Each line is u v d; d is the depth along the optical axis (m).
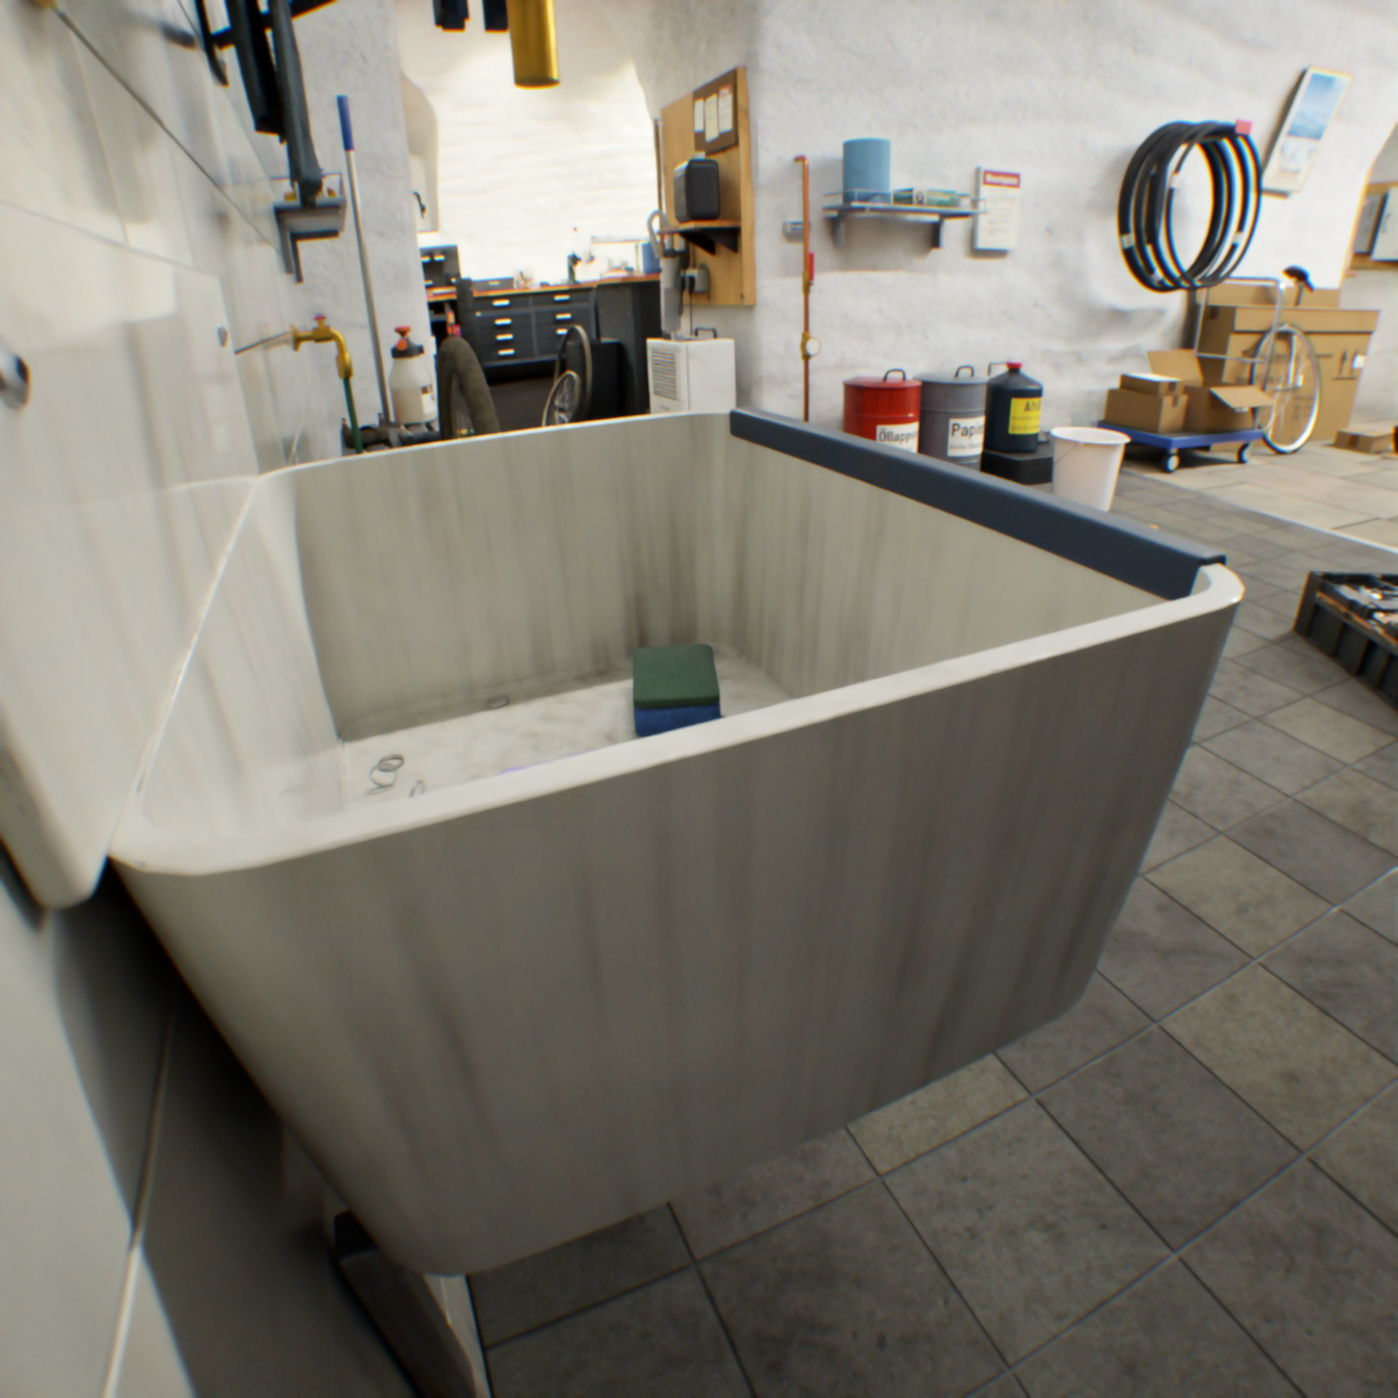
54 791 0.142
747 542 0.675
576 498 0.653
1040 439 3.363
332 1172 0.233
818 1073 0.292
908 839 0.244
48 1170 0.127
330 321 2.355
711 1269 0.664
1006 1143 0.754
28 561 0.150
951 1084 0.824
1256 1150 0.711
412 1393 0.338
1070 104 2.976
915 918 0.267
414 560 0.619
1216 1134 0.732
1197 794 1.256
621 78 6.321
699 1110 0.271
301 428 1.301
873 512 0.503
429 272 7.202
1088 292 3.446
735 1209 0.715
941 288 3.134
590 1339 0.611
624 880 0.204
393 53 2.084
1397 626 1.480
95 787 0.162
